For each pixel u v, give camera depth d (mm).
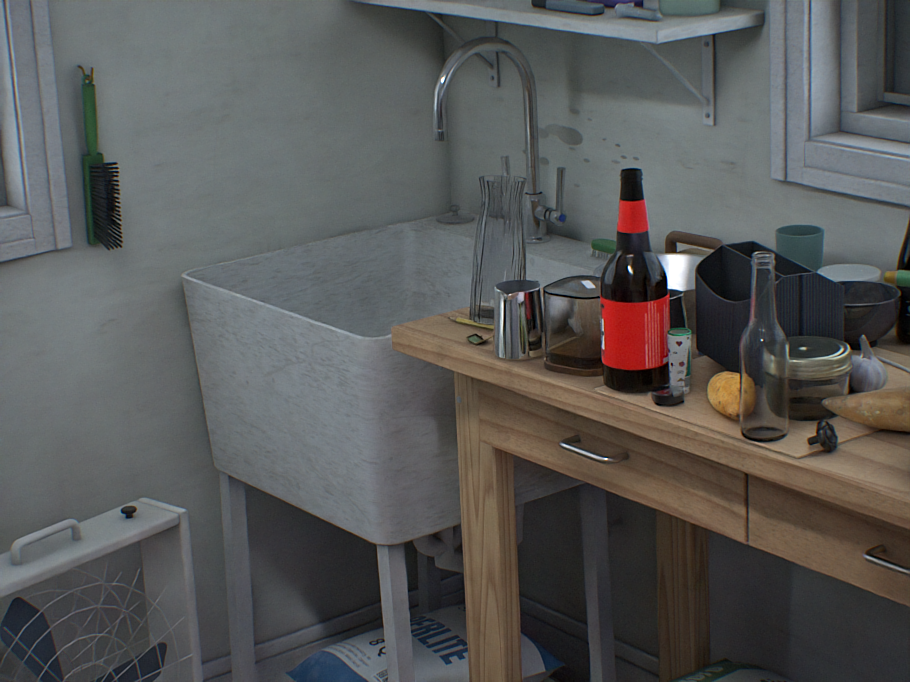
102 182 3431
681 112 3414
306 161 3744
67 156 3460
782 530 2592
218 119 3618
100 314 3556
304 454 3381
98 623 3678
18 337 3472
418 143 3885
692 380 2755
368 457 3230
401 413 3212
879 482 2386
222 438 3589
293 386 3350
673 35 3116
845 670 3390
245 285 3647
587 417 2752
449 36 3856
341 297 3771
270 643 3900
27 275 3460
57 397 3539
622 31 3153
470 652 3243
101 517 3482
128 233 3557
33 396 3511
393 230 3817
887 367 2767
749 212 3340
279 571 3891
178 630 3567
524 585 4038
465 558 3199
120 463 3639
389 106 3829
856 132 3207
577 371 2801
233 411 3531
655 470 2759
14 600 3317
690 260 3050
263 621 3892
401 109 3846
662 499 2760
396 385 3192
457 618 3759
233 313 3440
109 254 3543
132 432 3641
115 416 3614
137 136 3530
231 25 3596
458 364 2951
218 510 3782
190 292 3537
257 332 3395
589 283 2832
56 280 3493
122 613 3703
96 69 3459
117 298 3570
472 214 3865
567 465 2905
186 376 3684
